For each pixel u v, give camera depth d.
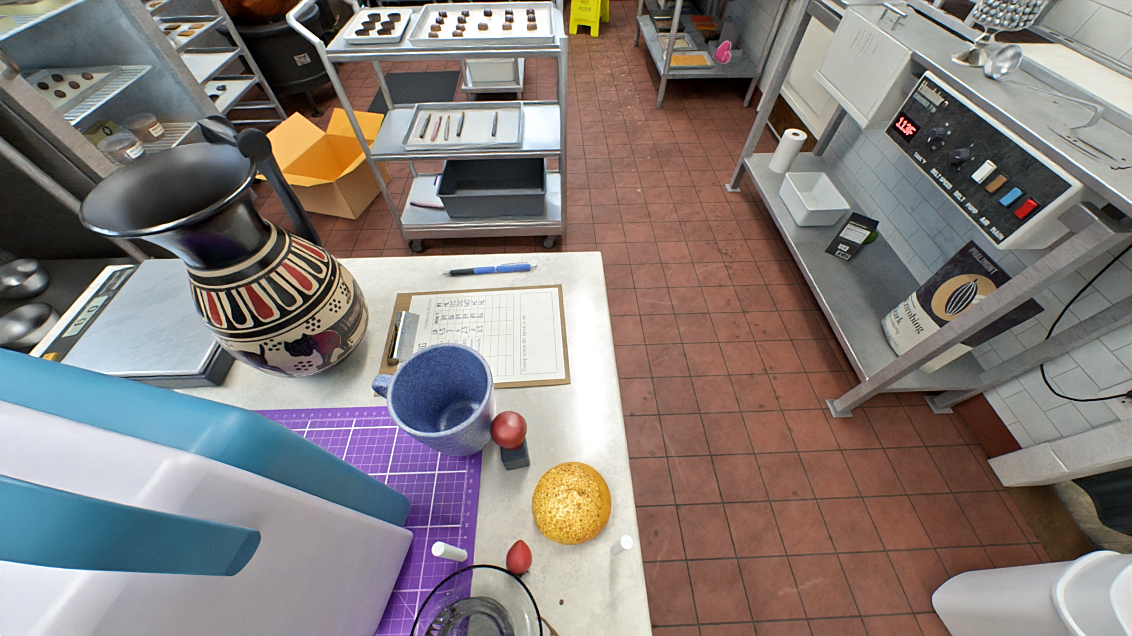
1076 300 1.042
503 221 1.670
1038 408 1.134
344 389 0.439
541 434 0.407
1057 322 1.062
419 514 0.360
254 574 0.167
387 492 0.283
